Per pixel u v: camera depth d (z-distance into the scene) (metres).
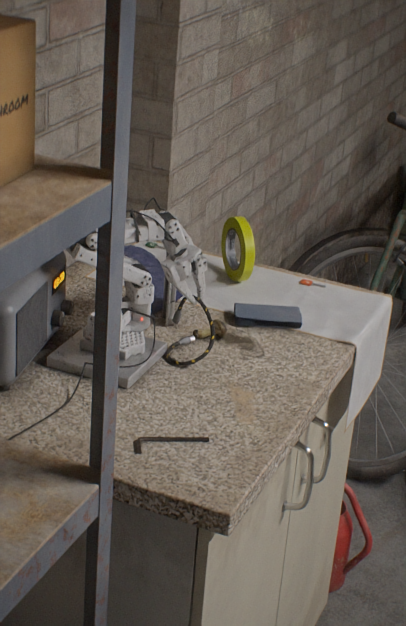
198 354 1.963
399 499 3.230
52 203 1.231
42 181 1.290
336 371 1.948
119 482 1.610
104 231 1.379
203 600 1.656
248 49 2.907
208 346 1.915
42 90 2.015
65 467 1.516
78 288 2.167
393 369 3.932
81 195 1.259
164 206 2.397
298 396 1.858
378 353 2.223
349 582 2.884
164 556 1.654
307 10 3.271
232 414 1.791
